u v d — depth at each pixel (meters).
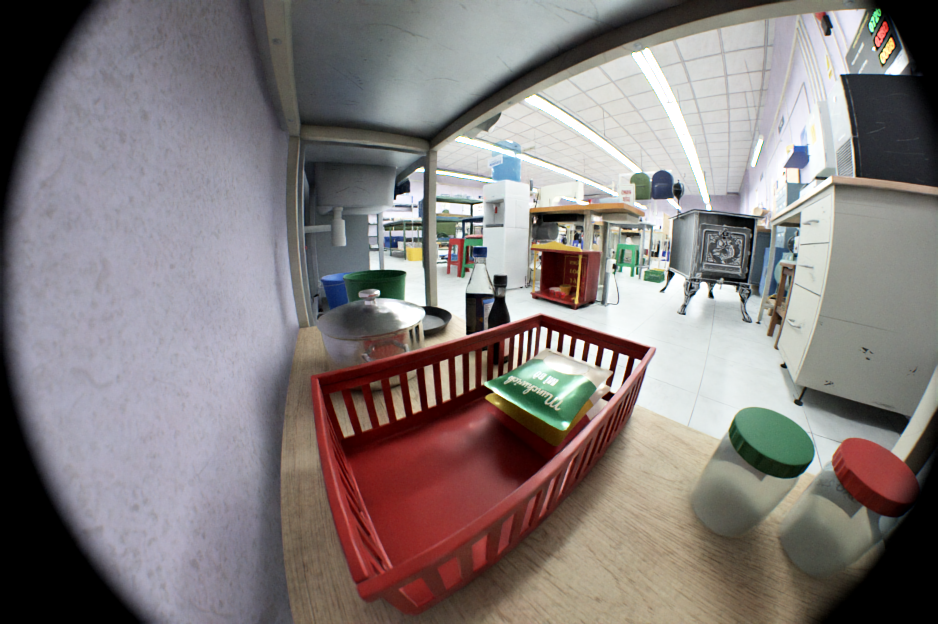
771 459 0.081
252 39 0.175
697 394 0.568
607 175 8.755
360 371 0.230
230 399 0.178
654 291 2.056
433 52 0.311
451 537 0.077
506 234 1.922
